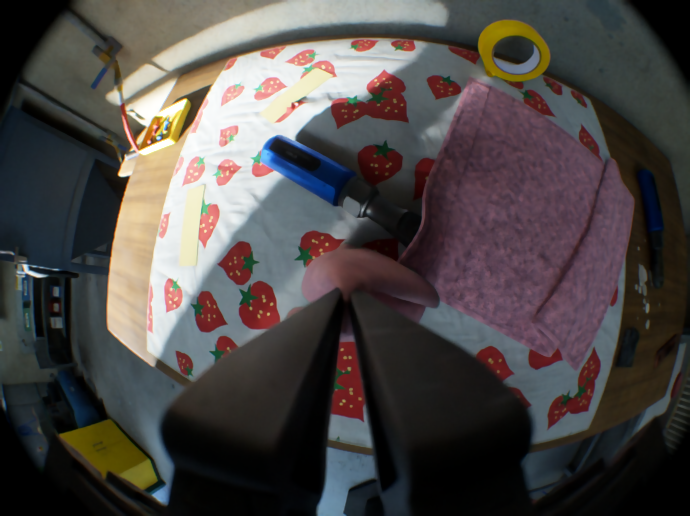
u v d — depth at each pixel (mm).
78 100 296
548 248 224
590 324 199
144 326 306
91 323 1565
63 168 431
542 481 764
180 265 300
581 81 219
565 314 195
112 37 158
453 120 260
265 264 278
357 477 310
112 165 745
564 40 159
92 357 1534
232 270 284
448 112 267
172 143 336
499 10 177
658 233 152
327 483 315
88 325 1582
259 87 322
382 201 232
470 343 232
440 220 235
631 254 194
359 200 228
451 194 250
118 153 672
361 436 236
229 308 279
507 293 228
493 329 229
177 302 295
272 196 287
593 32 95
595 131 223
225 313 280
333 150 283
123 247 339
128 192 357
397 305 139
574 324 195
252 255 282
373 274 105
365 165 274
